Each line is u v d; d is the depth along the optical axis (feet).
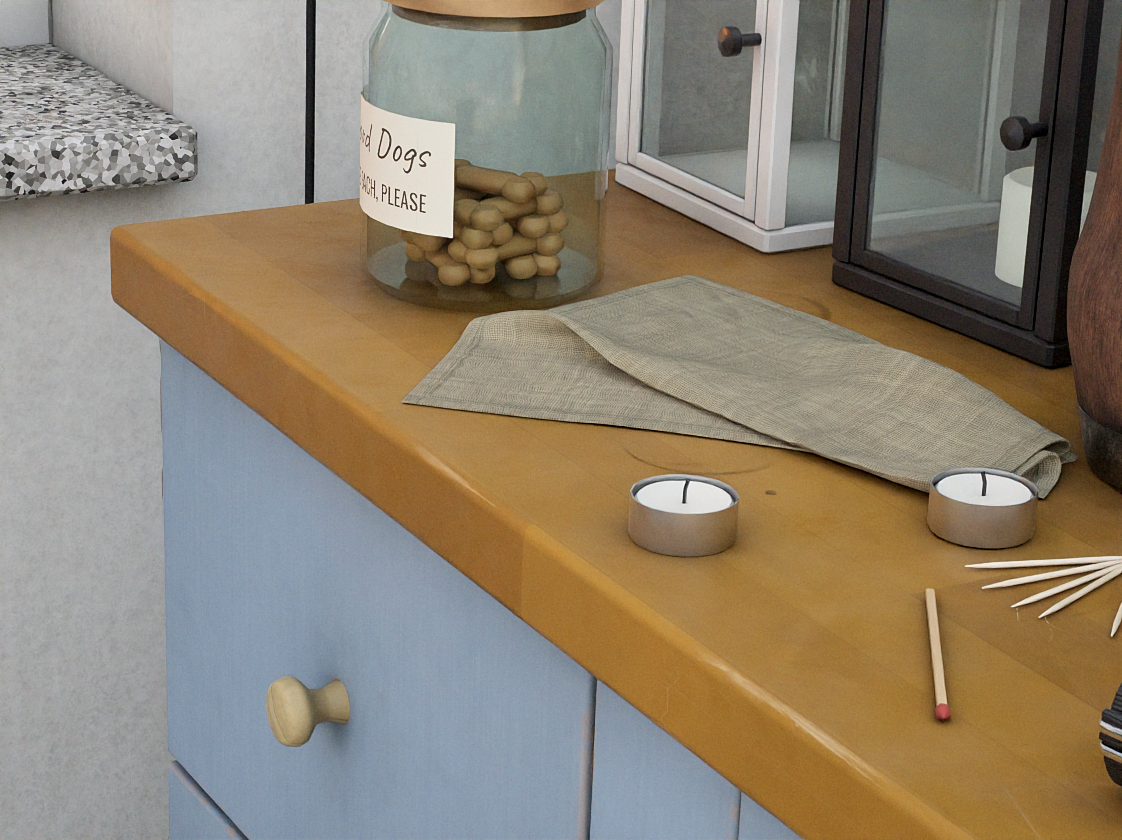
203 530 4.279
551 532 3.117
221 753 4.354
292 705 3.814
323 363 3.641
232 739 4.301
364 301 3.901
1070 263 3.676
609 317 3.858
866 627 2.899
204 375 4.179
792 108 4.124
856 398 3.490
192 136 5.047
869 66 3.904
